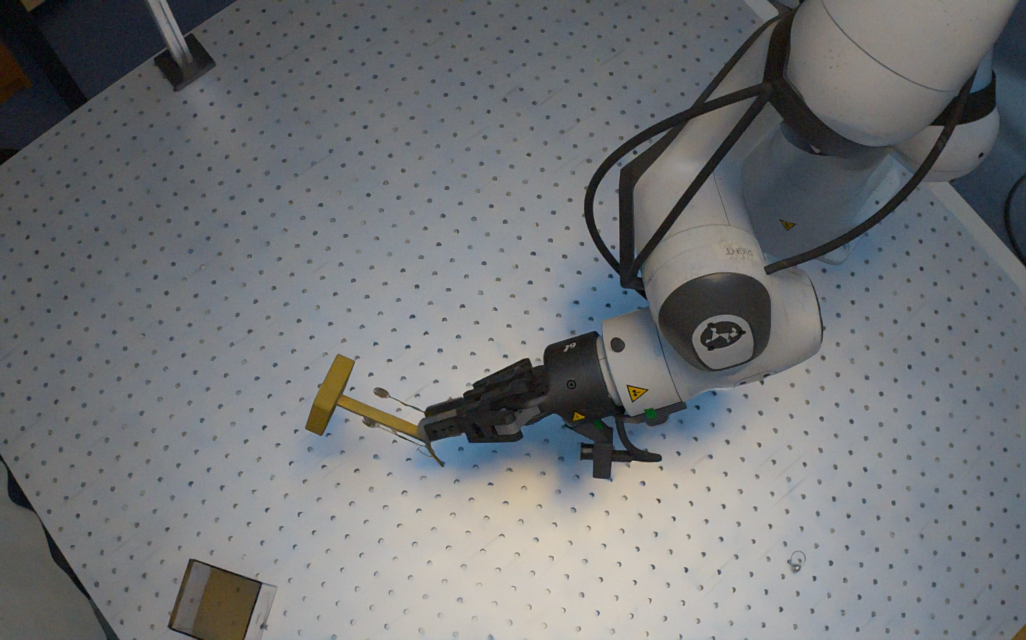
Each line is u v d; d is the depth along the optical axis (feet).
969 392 3.657
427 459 3.554
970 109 2.558
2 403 3.579
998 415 3.632
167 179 3.856
